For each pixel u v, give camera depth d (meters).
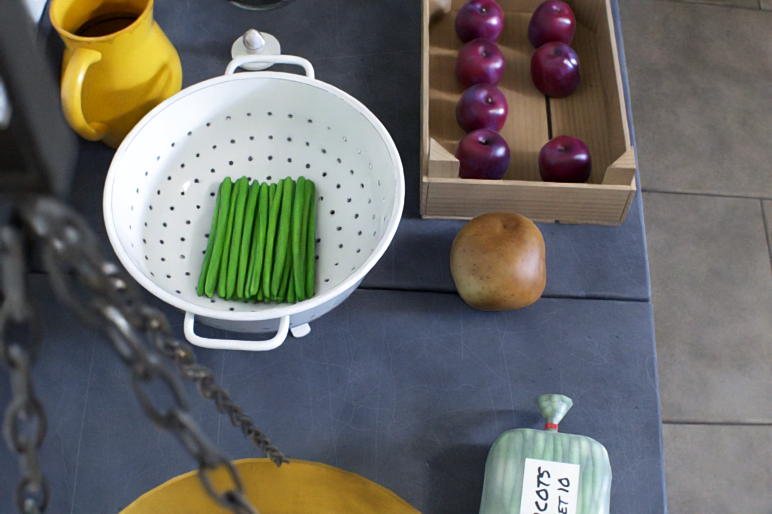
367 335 0.911
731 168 2.084
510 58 1.070
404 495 0.839
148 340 0.904
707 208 2.032
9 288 0.169
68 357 0.893
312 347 0.904
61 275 0.158
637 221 0.978
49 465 0.842
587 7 1.072
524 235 0.882
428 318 0.921
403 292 0.934
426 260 0.951
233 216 0.917
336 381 0.889
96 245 0.188
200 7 1.106
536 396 0.885
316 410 0.875
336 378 0.890
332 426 0.868
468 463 0.854
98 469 0.842
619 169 0.906
